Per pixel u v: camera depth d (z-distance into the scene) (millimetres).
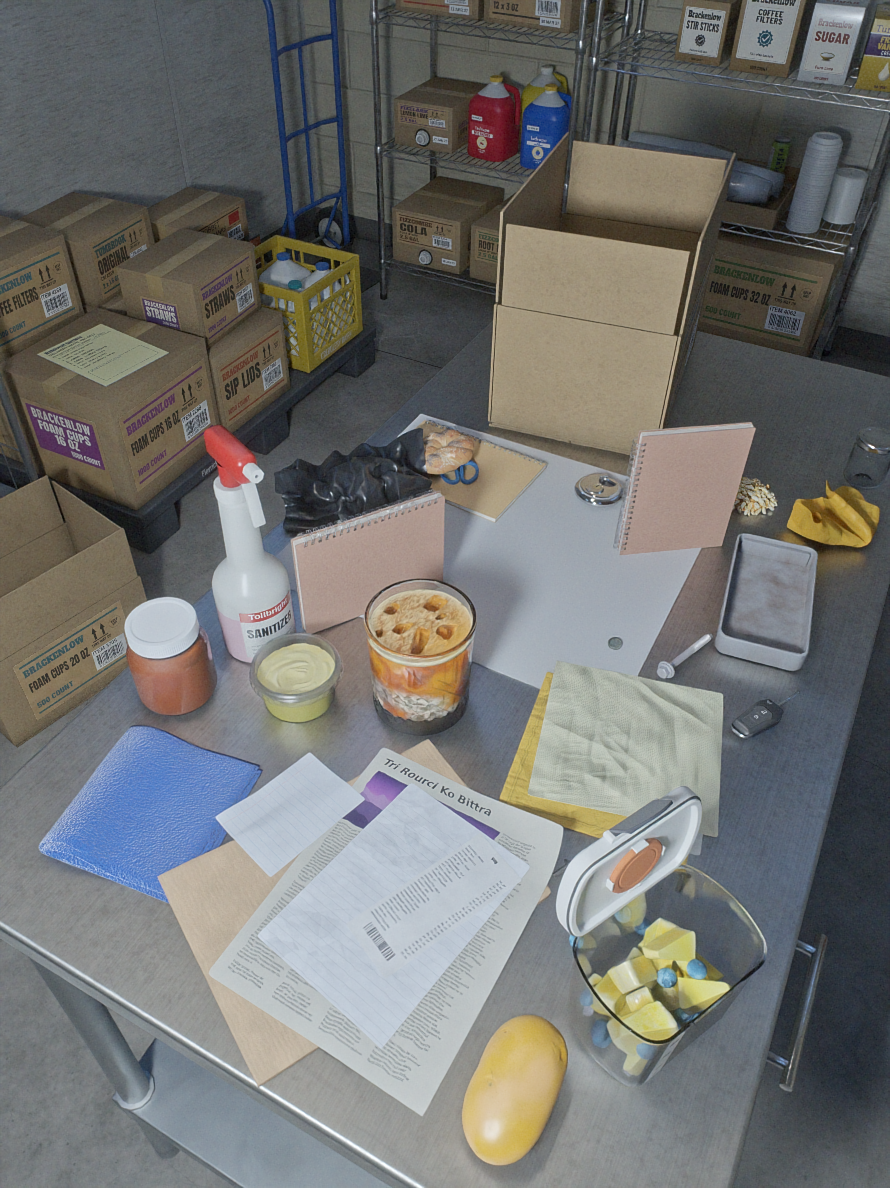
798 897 847
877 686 2223
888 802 1982
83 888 845
